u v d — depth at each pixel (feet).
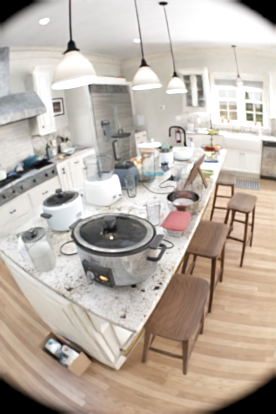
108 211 4.248
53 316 3.266
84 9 4.902
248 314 4.315
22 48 6.842
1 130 8.068
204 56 12.042
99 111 11.366
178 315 2.811
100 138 11.890
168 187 5.057
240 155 12.625
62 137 11.876
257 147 11.669
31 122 9.355
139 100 16.513
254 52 9.683
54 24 5.561
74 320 2.572
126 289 2.345
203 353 3.621
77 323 2.580
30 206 8.517
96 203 4.465
